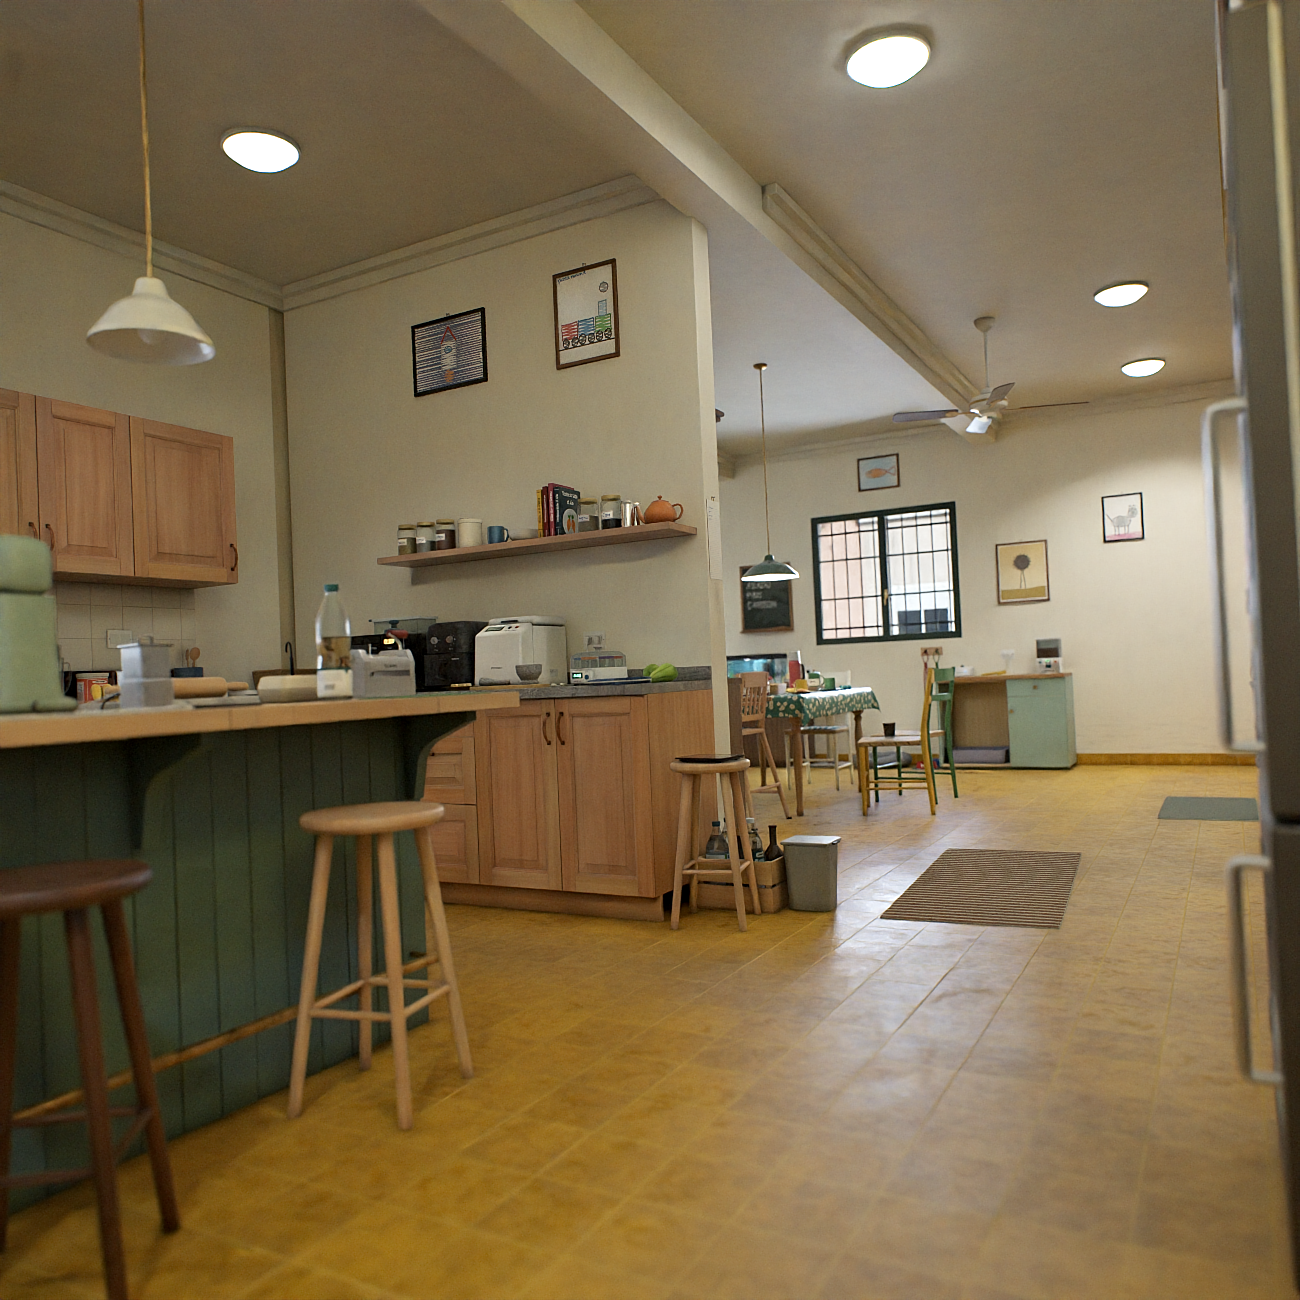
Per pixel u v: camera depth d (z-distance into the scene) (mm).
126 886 1606
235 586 5254
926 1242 1650
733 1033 2643
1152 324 6789
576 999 2981
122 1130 2058
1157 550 8562
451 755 4311
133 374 4814
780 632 10206
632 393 4536
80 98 3713
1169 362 7693
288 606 5544
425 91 3764
